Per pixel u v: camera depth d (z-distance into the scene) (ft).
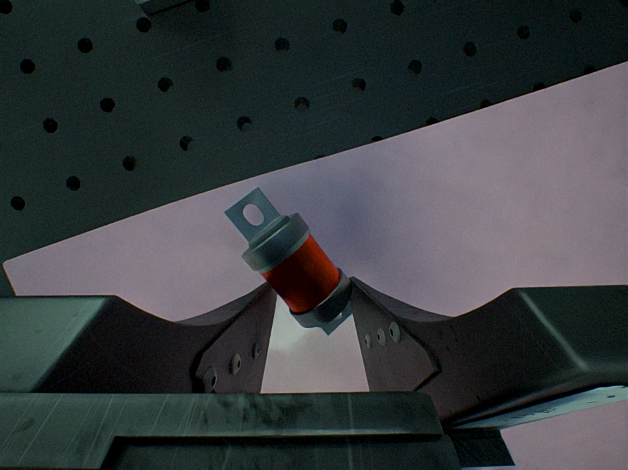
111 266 0.615
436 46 0.608
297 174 0.615
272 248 0.345
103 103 0.598
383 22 0.599
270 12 0.588
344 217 0.626
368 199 0.625
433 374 0.164
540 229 0.649
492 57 0.615
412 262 0.642
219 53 0.591
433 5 0.601
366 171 0.619
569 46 0.620
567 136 0.634
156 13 0.579
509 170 0.635
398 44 0.604
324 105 0.609
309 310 0.376
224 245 0.621
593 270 0.663
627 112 0.635
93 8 0.572
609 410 0.694
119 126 0.594
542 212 0.646
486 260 0.650
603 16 0.618
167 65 0.588
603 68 0.627
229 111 0.601
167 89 0.629
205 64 0.591
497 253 0.649
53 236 0.607
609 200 0.651
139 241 0.613
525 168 0.636
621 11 0.618
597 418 0.696
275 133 0.609
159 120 0.597
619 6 0.617
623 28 0.622
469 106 0.622
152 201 0.610
